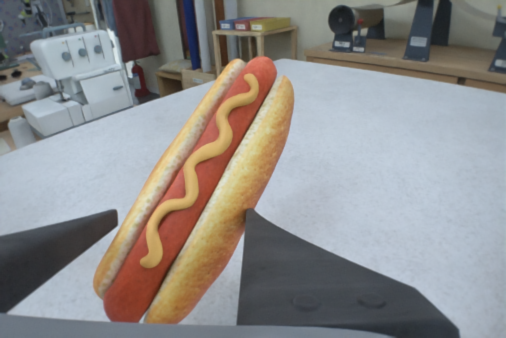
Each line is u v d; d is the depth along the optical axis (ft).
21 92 3.531
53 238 0.325
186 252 0.420
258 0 7.277
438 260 0.837
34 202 1.202
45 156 1.565
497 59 3.392
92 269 0.886
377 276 0.197
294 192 1.168
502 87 3.353
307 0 6.462
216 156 0.473
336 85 2.320
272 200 1.133
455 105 1.859
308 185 1.202
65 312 0.758
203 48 7.660
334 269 0.212
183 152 0.488
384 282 0.186
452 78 3.694
